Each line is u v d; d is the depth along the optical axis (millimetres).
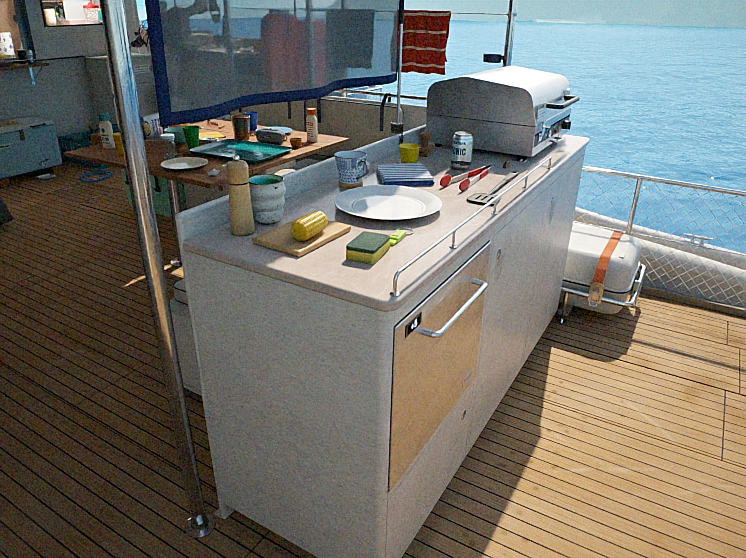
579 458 1887
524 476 1813
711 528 1622
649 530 1618
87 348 2449
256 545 1570
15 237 3602
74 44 5257
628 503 1711
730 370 2356
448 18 3004
